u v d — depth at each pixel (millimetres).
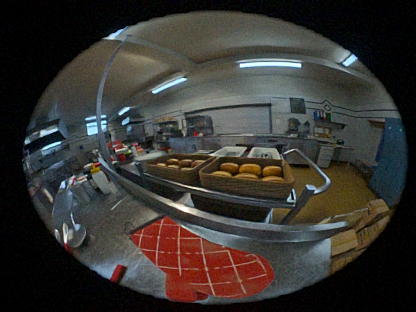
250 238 169
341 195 837
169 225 189
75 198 154
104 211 216
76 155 2624
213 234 195
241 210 455
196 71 1522
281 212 964
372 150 689
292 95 1914
